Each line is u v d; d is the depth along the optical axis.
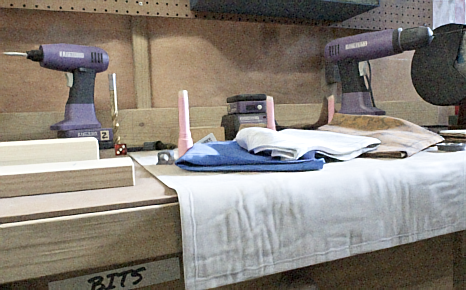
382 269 0.379
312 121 1.066
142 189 0.284
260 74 1.066
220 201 0.261
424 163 0.341
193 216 0.253
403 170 0.328
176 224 0.253
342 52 0.780
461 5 1.349
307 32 1.129
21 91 0.852
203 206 0.256
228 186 0.269
